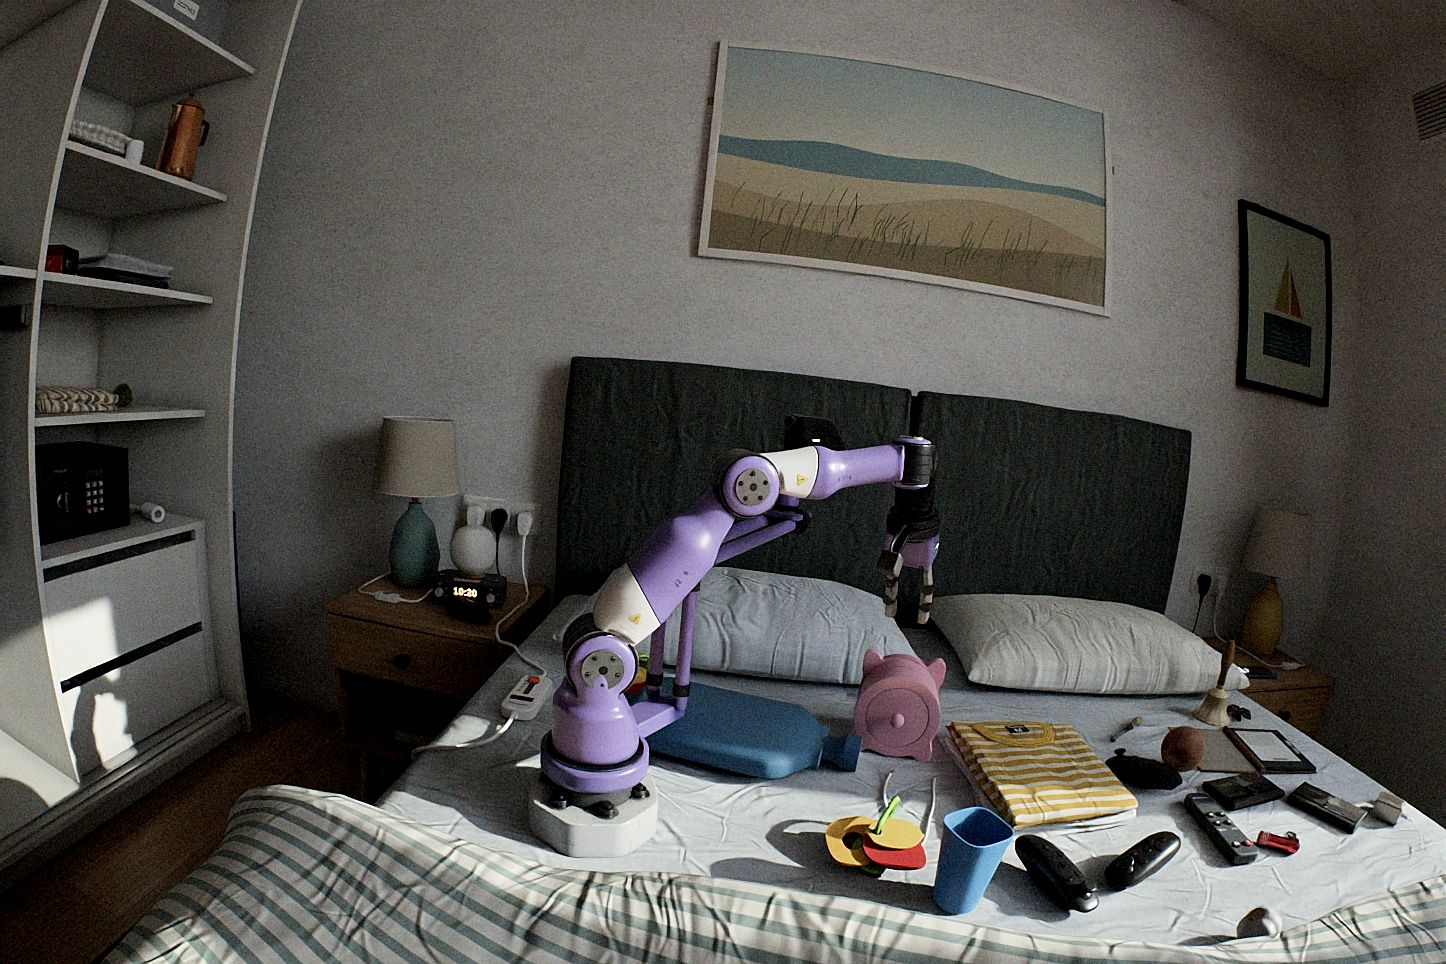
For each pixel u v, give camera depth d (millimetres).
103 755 1055
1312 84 1329
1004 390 1538
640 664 1153
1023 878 585
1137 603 1485
